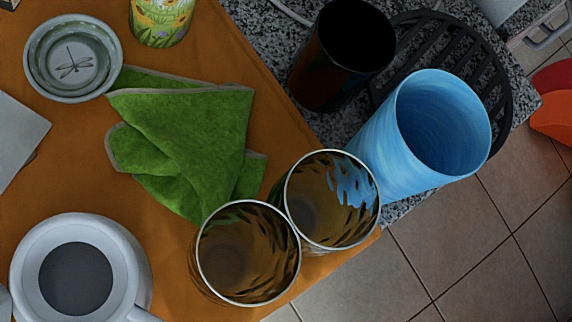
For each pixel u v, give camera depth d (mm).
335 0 461
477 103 394
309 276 506
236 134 526
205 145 519
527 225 1380
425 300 1339
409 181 405
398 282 1354
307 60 481
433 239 1380
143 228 523
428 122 451
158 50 570
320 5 583
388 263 1367
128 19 580
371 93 536
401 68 544
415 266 1363
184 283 509
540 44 765
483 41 551
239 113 534
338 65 445
